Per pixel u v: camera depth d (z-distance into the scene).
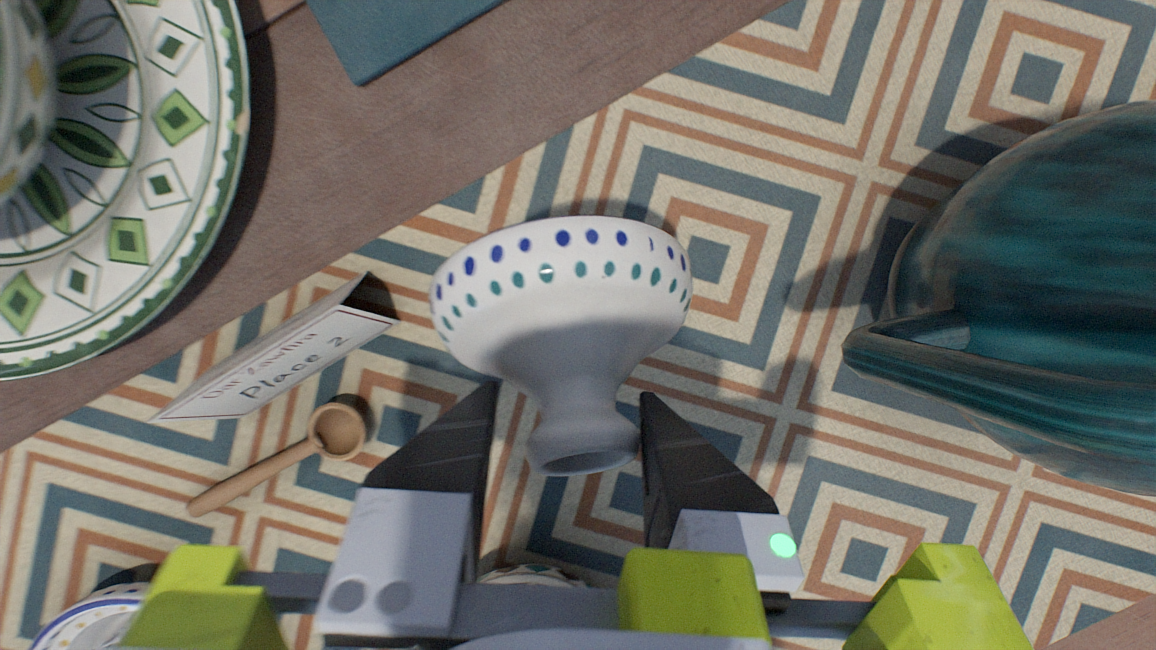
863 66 0.253
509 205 0.262
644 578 0.104
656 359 0.268
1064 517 0.272
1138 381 0.138
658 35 0.255
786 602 0.123
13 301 0.254
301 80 0.259
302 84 0.260
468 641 0.107
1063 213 0.156
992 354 0.172
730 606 0.101
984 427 0.194
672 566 0.106
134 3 0.243
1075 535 0.273
